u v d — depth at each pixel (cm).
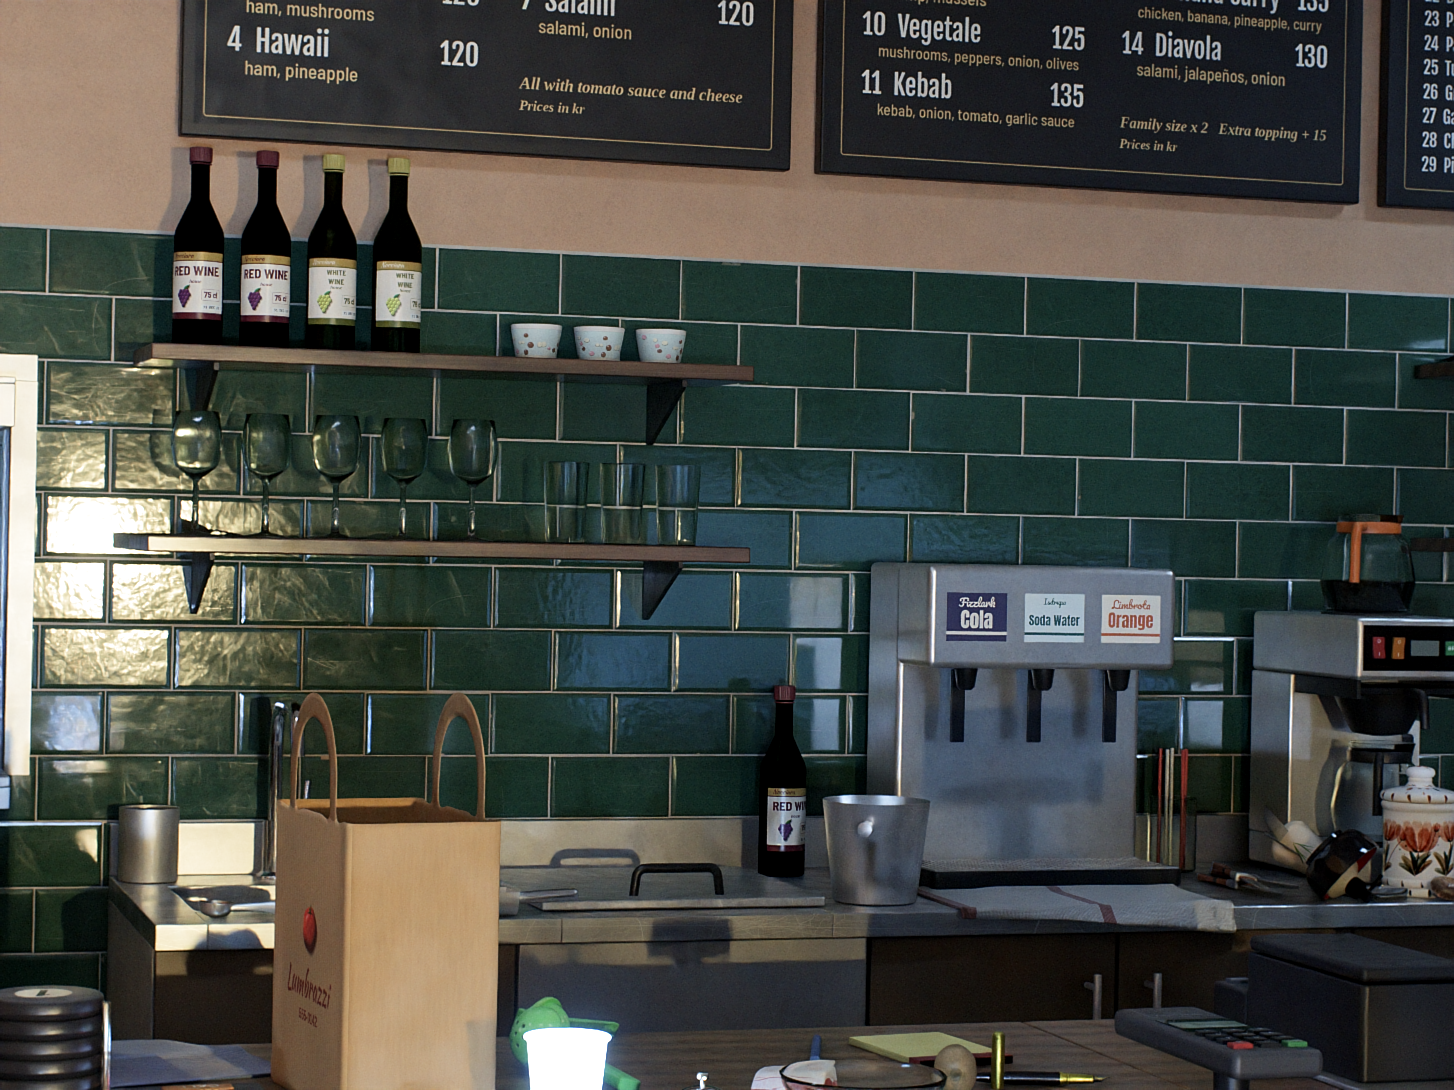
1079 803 491.9
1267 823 466.7
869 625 502.5
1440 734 533.9
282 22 469.6
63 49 463.8
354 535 477.1
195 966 411.5
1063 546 512.6
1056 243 512.3
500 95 479.8
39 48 462.7
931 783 484.3
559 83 482.6
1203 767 520.5
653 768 491.6
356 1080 262.3
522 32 480.8
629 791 490.5
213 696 470.7
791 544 498.5
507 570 484.3
